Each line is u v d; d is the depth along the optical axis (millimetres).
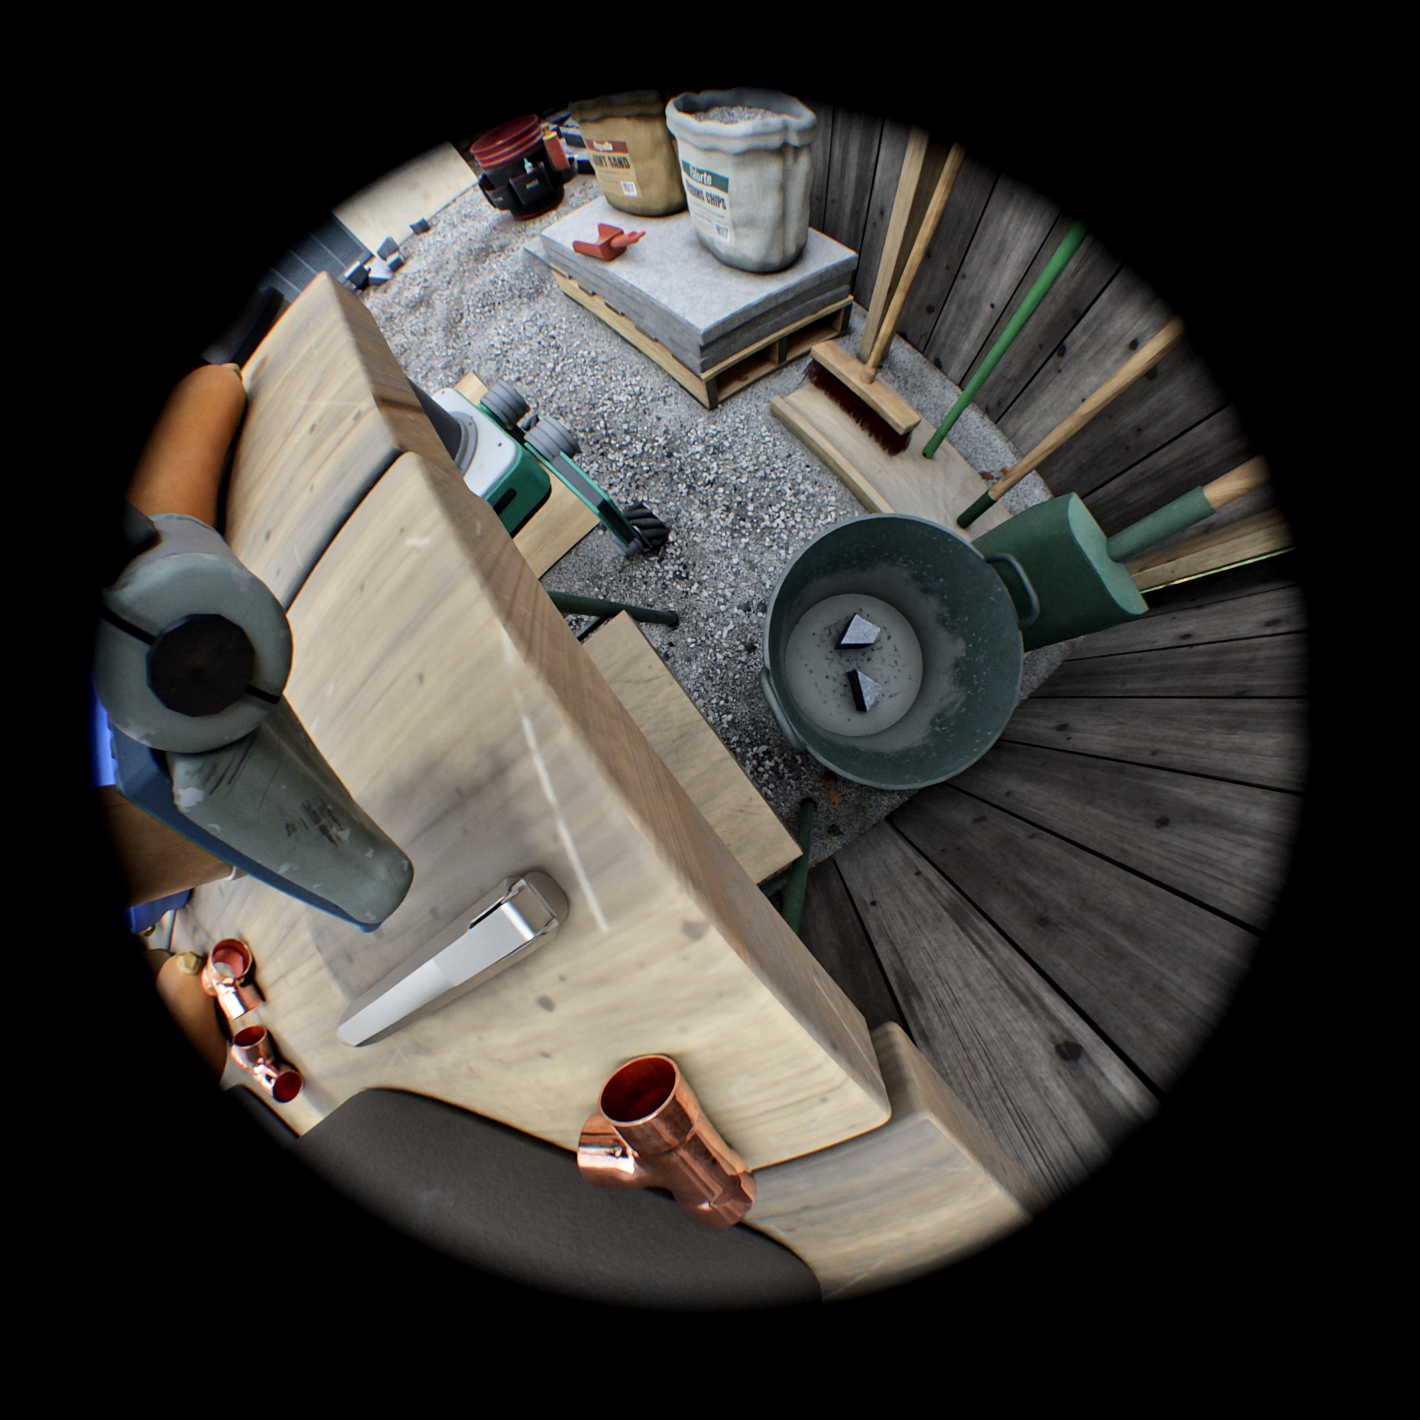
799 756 836
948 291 526
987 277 434
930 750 609
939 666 726
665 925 62
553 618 93
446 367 994
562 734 65
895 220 393
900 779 544
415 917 71
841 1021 74
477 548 75
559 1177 57
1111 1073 130
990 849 444
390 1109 65
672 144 429
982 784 593
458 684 68
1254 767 183
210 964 73
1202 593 408
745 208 428
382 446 72
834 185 470
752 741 859
